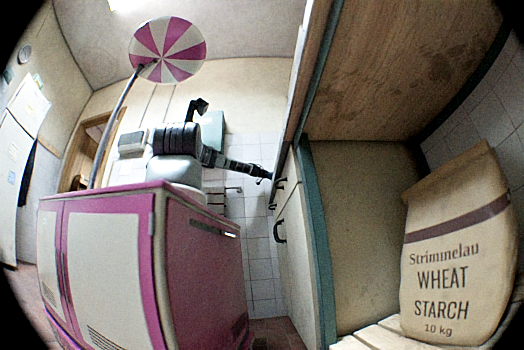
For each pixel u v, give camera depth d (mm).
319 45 291
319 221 453
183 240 273
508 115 156
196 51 969
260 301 1052
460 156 224
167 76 1083
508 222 85
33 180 760
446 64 268
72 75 1244
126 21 1155
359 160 601
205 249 353
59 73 949
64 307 127
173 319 175
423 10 160
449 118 431
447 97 384
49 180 1069
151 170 388
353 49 294
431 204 280
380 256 464
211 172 1430
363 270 446
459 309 113
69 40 830
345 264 454
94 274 181
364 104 453
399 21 207
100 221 222
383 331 287
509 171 180
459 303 120
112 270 187
